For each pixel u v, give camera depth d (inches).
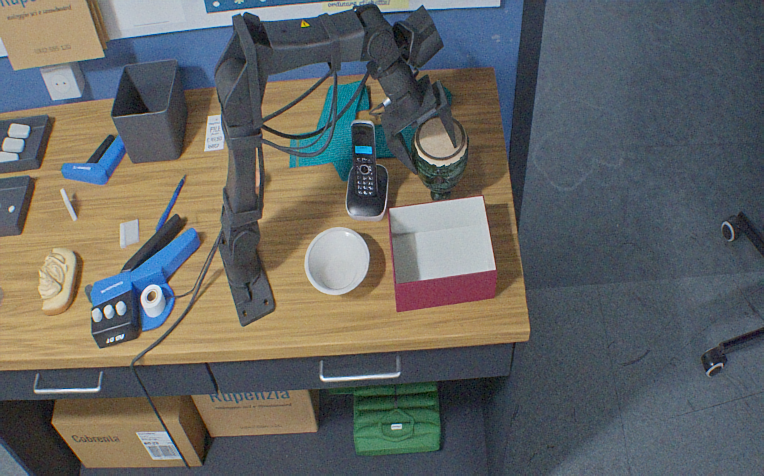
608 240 101.07
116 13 57.95
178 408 72.49
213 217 57.89
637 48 121.44
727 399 88.49
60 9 53.49
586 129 111.71
